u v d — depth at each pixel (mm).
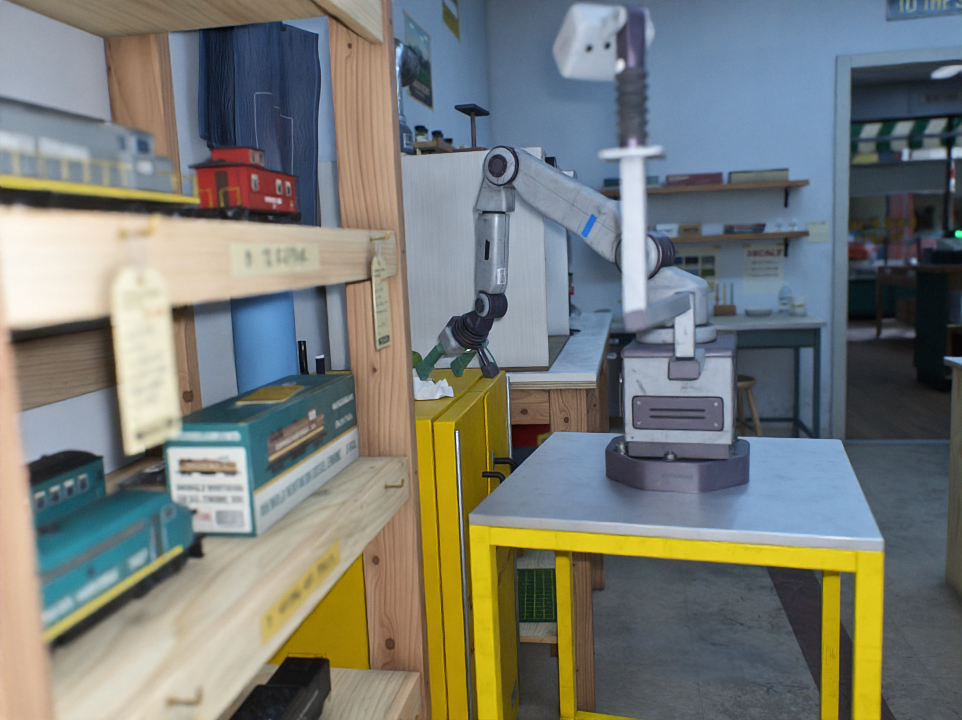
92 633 699
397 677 1294
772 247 4616
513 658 1984
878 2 4352
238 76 1486
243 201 982
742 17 4479
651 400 1237
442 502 1405
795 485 1241
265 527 945
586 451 1503
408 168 1993
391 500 1173
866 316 11307
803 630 2490
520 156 1396
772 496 1193
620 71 827
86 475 967
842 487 1221
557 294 2679
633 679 2253
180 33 1478
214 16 1165
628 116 829
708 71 4547
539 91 4721
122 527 712
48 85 1138
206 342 1547
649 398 1237
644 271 850
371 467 1207
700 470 1220
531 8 4665
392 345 1241
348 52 1191
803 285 4616
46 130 647
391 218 1214
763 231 4614
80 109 1203
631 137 831
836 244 4539
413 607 1295
